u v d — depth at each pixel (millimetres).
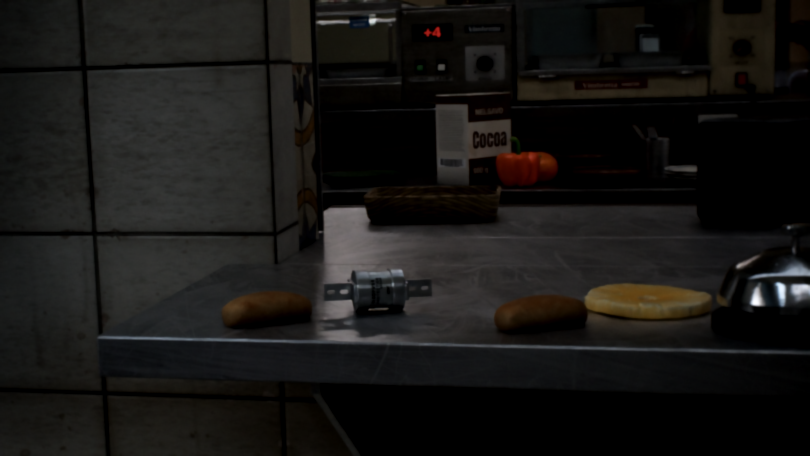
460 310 764
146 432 1021
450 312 759
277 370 699
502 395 946
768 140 1077
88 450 1036
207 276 921
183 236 988
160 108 976
